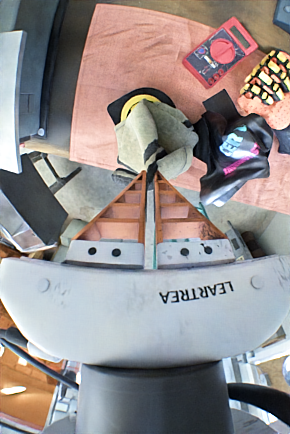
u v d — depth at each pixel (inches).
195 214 3.80
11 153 5.78
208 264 2.76
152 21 7.64
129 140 9.64
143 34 8.10
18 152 5.95
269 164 12.31
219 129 8.59
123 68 9.25
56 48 8.12
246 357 38.01
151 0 6.87
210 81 9.11
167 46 8.52
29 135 10.31
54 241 28.70
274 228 53.59
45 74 8.81
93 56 8.73
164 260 2.68
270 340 30.79
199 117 10.81
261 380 26.62
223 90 9.74
